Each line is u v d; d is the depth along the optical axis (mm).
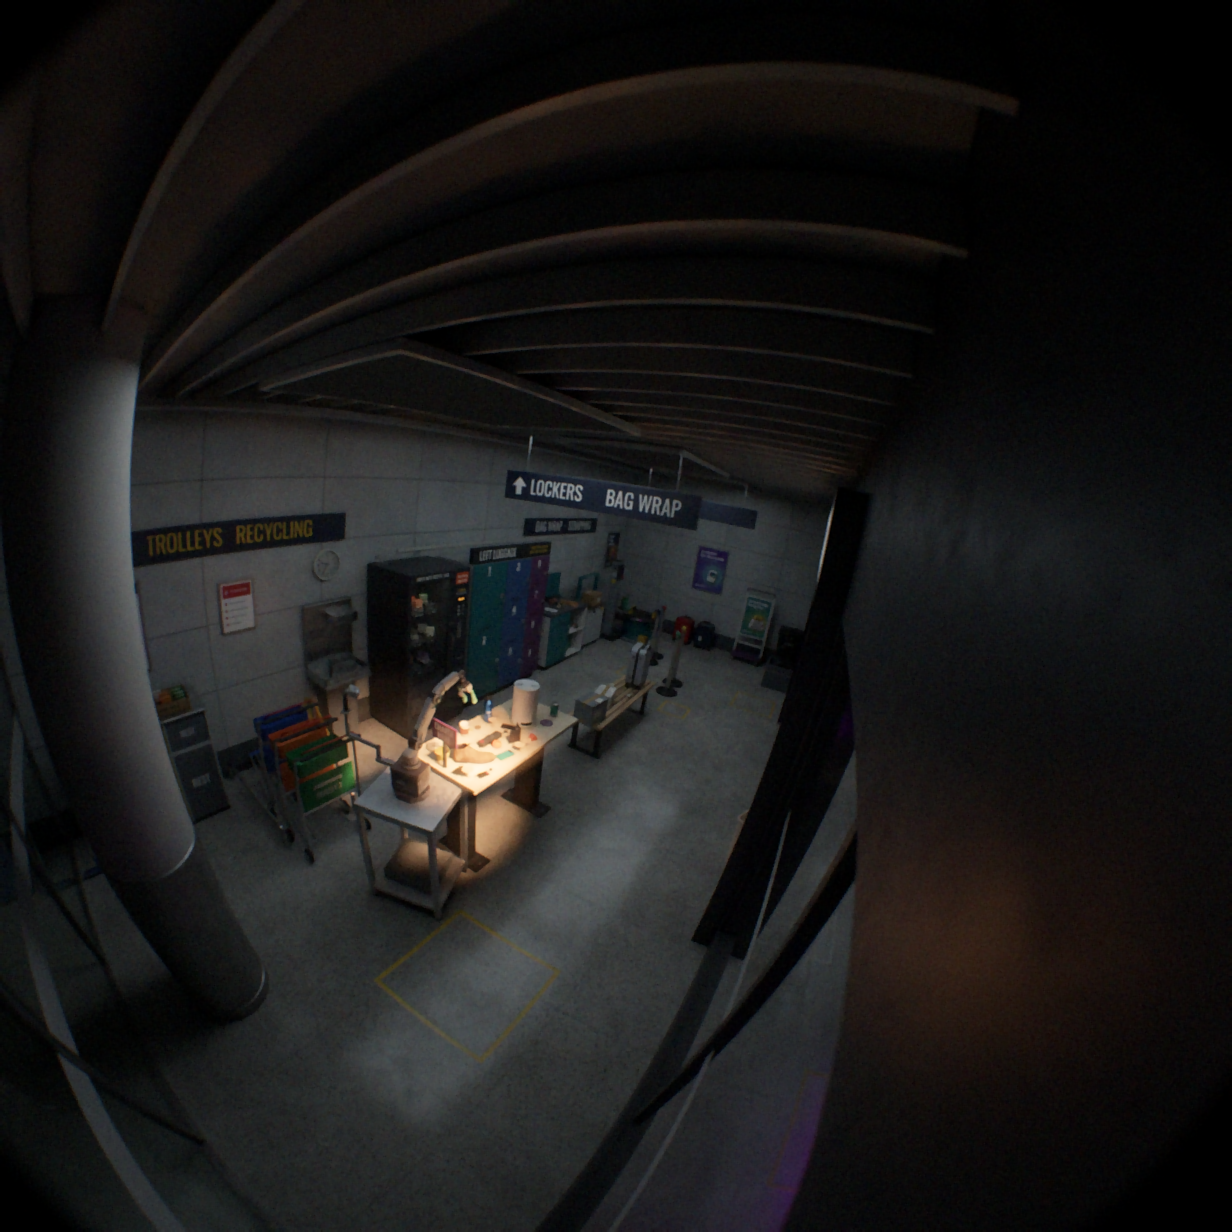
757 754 5414
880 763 545
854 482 3257
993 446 326
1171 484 78
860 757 689
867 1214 58
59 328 509
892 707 579
